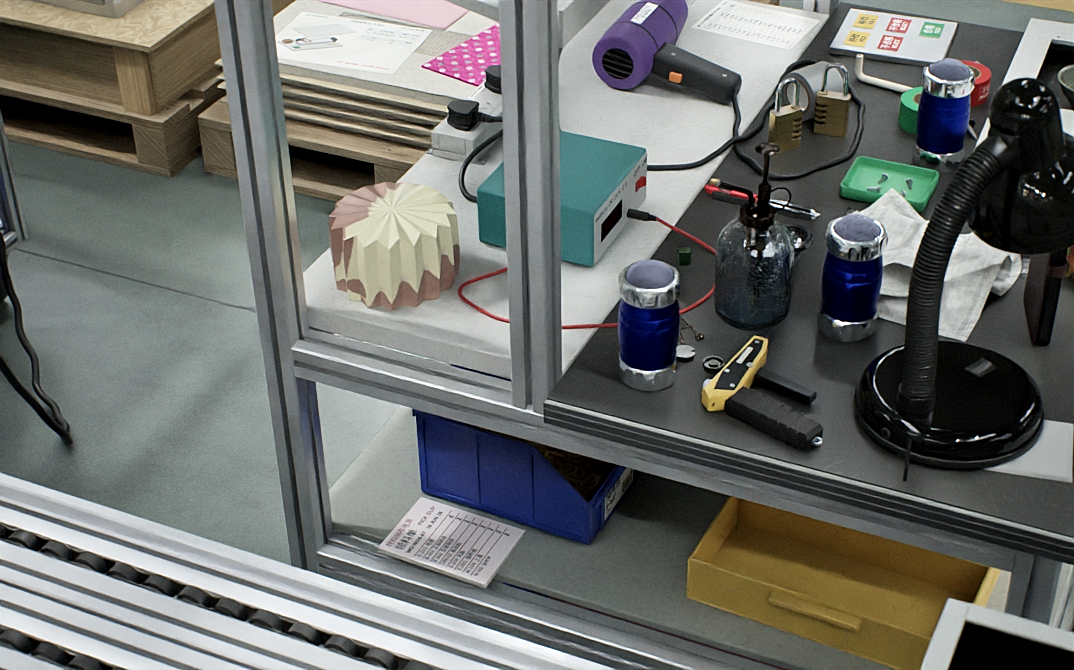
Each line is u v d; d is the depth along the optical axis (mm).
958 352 1711
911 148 2114
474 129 2107
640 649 1881
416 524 2027
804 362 1760
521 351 1709
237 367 3046
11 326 3163
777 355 1771
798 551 1980
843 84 2105
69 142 3689
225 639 1506
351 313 1848
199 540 1583
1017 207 1557
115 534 1619
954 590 1920
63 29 3492
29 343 2992
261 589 1556
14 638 1507
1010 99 1509
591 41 2373
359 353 1848
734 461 1654
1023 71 2187
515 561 1982
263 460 2834
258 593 1551
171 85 3567
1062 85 2151
